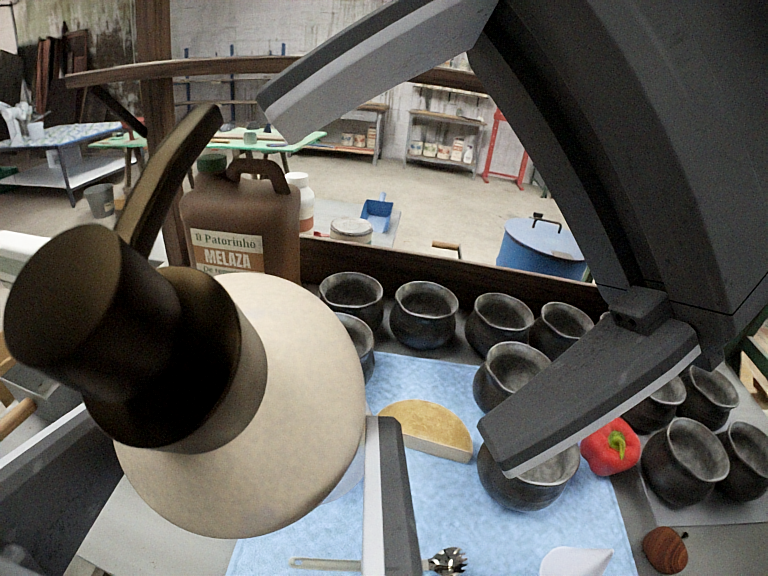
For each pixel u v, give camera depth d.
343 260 0.707
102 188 2.942
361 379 0.080
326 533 0.339
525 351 0.510
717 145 0.051
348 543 0.331
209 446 0.053
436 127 5.054
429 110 4.916
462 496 0.389
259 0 4.270
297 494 0.065
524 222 1.196
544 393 0.087
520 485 0.337
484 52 0.087
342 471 0.070
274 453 0.063
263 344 0.068
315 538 0.332
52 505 0.052
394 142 5.282
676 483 0.339
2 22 4.468
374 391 0.522
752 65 0.050
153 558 0.282
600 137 0.068
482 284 0.688
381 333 0.642
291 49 4.664
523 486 0.336
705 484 0.319
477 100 4.723
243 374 0.051
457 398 0.523
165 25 0.484
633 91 0.051
